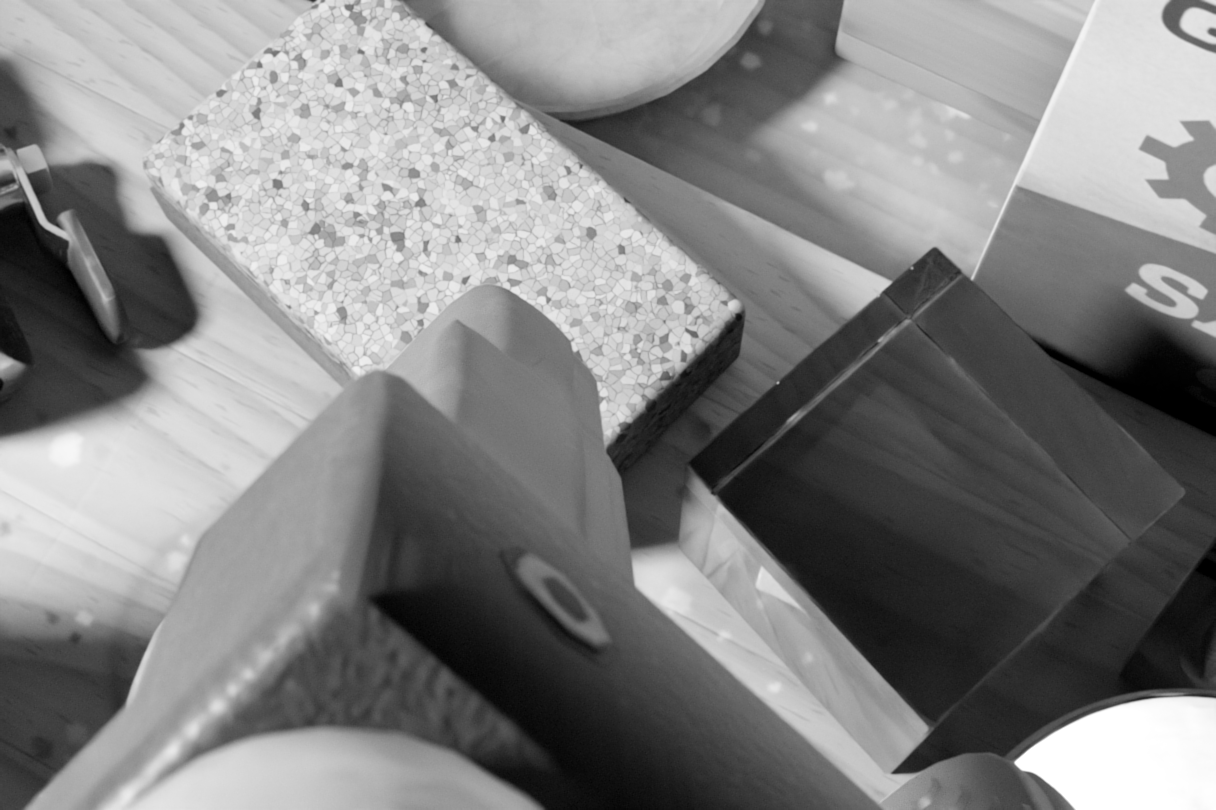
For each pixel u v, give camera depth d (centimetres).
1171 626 35.7
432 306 37.1
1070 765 25.5
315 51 38.9
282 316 38.2
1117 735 25.7
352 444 5.7
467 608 5.2
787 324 39.9
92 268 38.9
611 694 5.6
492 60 46.8
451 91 38.5
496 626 5.3
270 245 37.5
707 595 38.1
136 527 38.8
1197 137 31.1
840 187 45.8
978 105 45.6
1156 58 29.7
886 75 46.4
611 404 36.4
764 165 46.1
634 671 5.9
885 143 46.2
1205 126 30.7
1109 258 36.2
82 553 38.6
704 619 38.0
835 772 6.8
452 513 5.7
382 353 36.8
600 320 36.9
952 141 46.2
